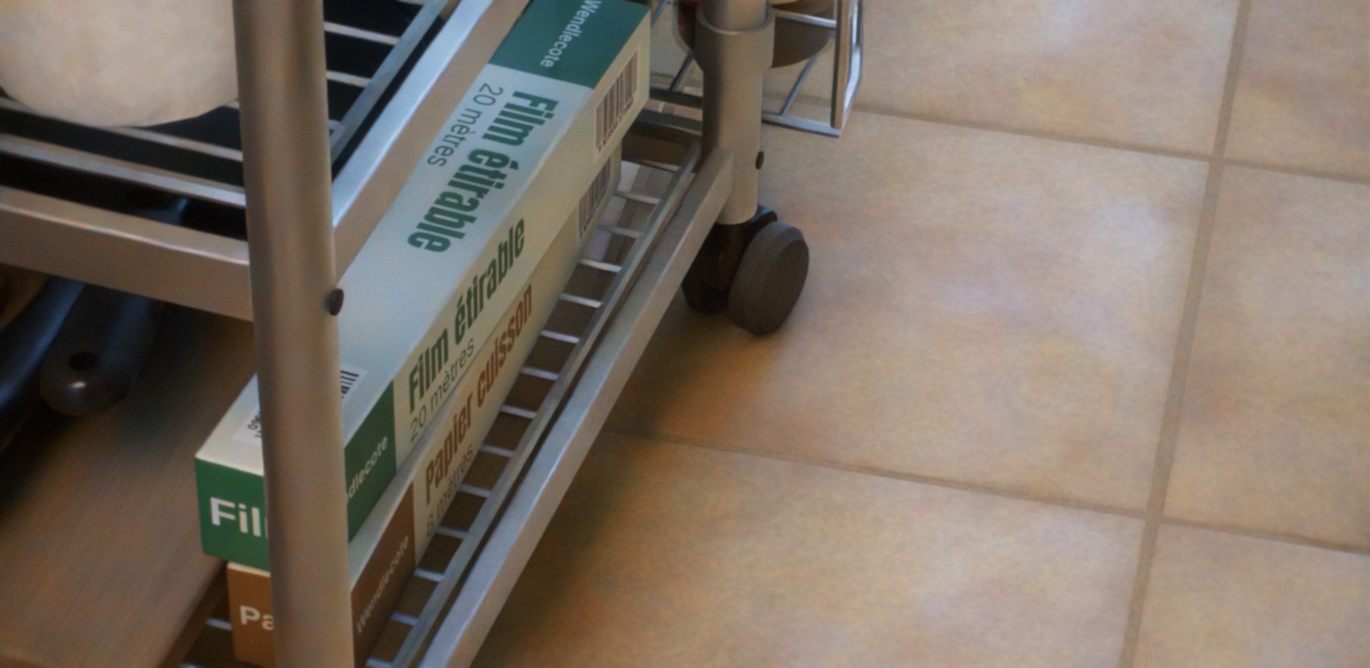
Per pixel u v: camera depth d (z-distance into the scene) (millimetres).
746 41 1451
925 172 1661
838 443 1507
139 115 1055
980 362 1552
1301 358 1559
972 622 1422
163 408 1310
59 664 1205
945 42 1746
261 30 957
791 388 1535
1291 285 1600
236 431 1188
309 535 1070
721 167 1479
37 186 1363
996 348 1560
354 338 1228
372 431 1206
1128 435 1516
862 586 1437
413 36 1099
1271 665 1408
